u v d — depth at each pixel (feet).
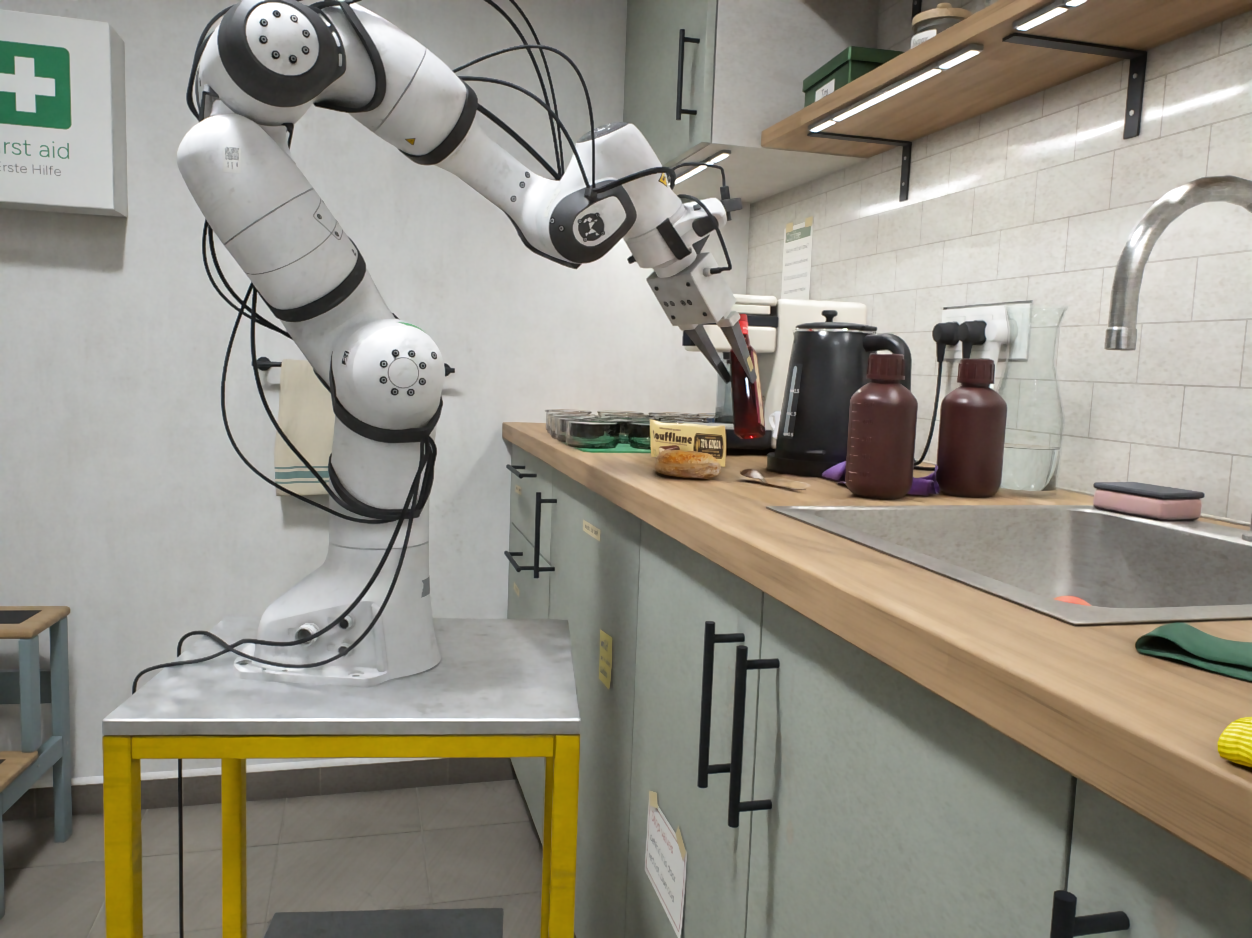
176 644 7.279
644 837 4.063
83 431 6.951
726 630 3.176
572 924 3.237
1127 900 1.522
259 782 7.521
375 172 7.268
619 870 4.444
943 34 4.107
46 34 6.255
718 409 6.163
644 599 4.088
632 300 7.896
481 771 7.979
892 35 5.925
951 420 4.020
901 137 5.613
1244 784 1.251
